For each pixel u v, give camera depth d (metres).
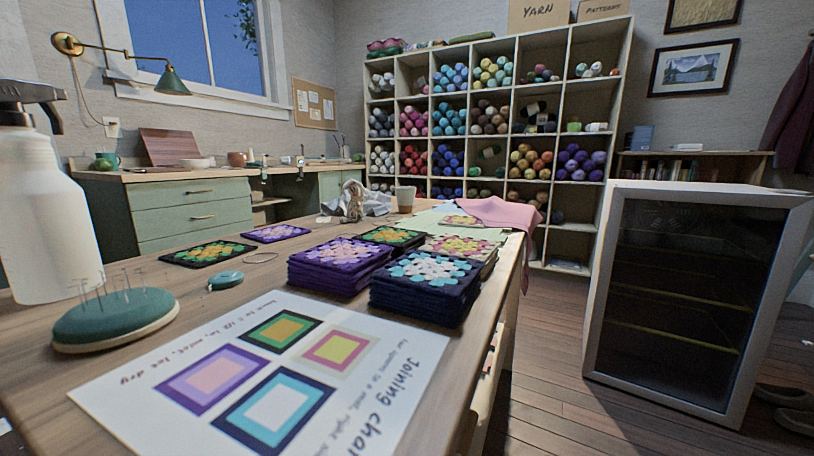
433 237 0.688
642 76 2.036
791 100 1.662
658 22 1.943
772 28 1.725
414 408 0.229
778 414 1.028
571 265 2.217
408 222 0.837
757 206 0.870
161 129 1.740
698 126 1.957
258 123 2.413
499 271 0.507
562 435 0.991
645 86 2.039
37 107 1.366
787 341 1.504
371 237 0.598
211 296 0.413
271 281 0.463
